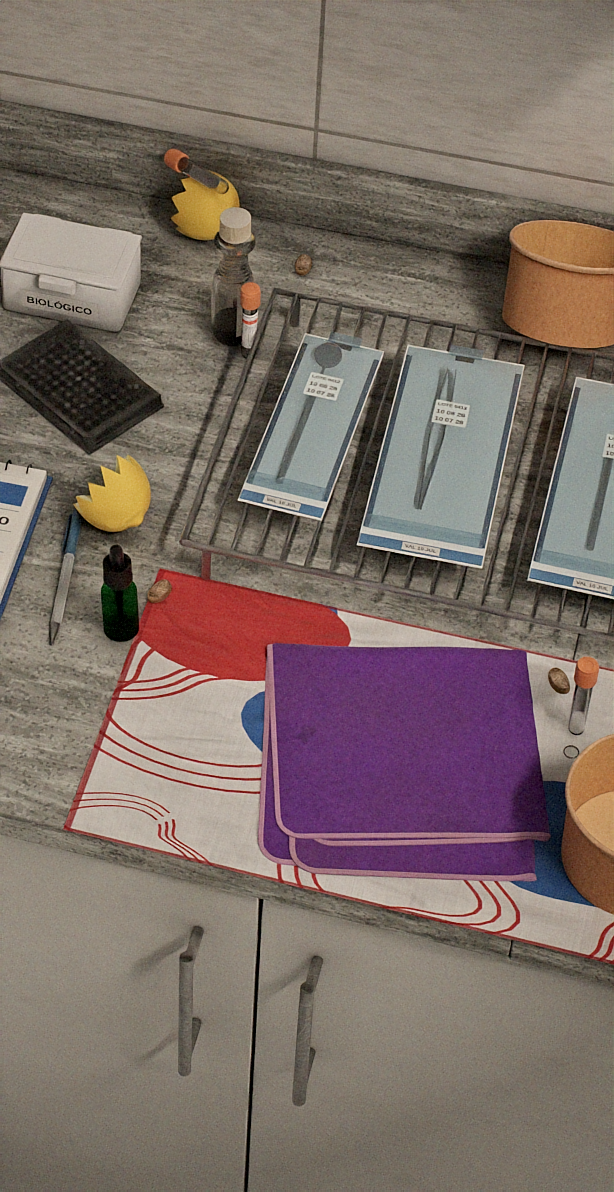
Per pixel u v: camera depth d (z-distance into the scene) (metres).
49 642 2.046
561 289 2.198
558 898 1.878
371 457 2.183
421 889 1.884
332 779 1.946
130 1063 2.152
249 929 1.967
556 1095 2.001
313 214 2.373
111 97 2.368
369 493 2.155
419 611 2.066
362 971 1.962
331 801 1.932
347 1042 2.035
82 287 2.261
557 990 1.906
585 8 2.155
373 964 1.951
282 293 2.272
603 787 1.925
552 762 1.962
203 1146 2.211
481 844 1.908
